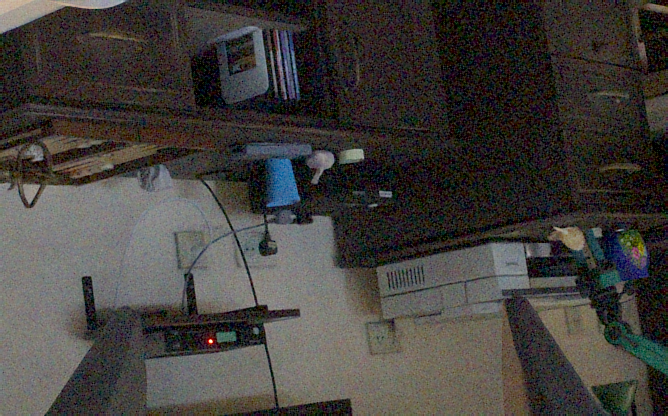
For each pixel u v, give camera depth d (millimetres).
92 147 2593
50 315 2839
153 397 3003
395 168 3416
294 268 3408
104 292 2954
